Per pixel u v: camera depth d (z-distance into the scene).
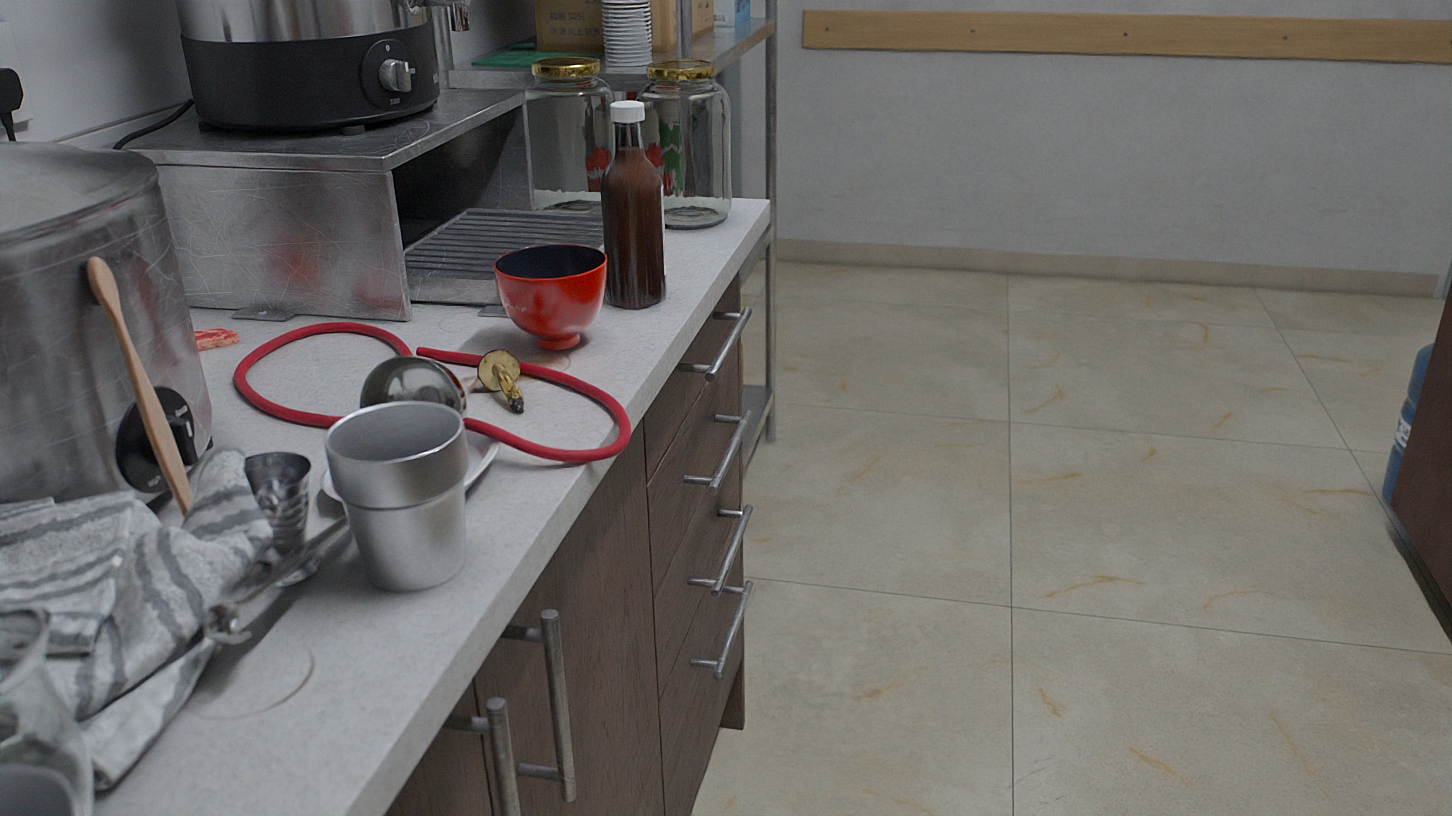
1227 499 2.450
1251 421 2.791
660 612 1.218
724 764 1.749
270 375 0.960
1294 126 3.442
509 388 0.890
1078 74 3.518
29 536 0.640
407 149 1.039
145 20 1.143
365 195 1.019
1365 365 3.090
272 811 0.509
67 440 0.673
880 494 2.497
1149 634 2.024
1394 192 3.457
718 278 1.183
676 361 1.037
